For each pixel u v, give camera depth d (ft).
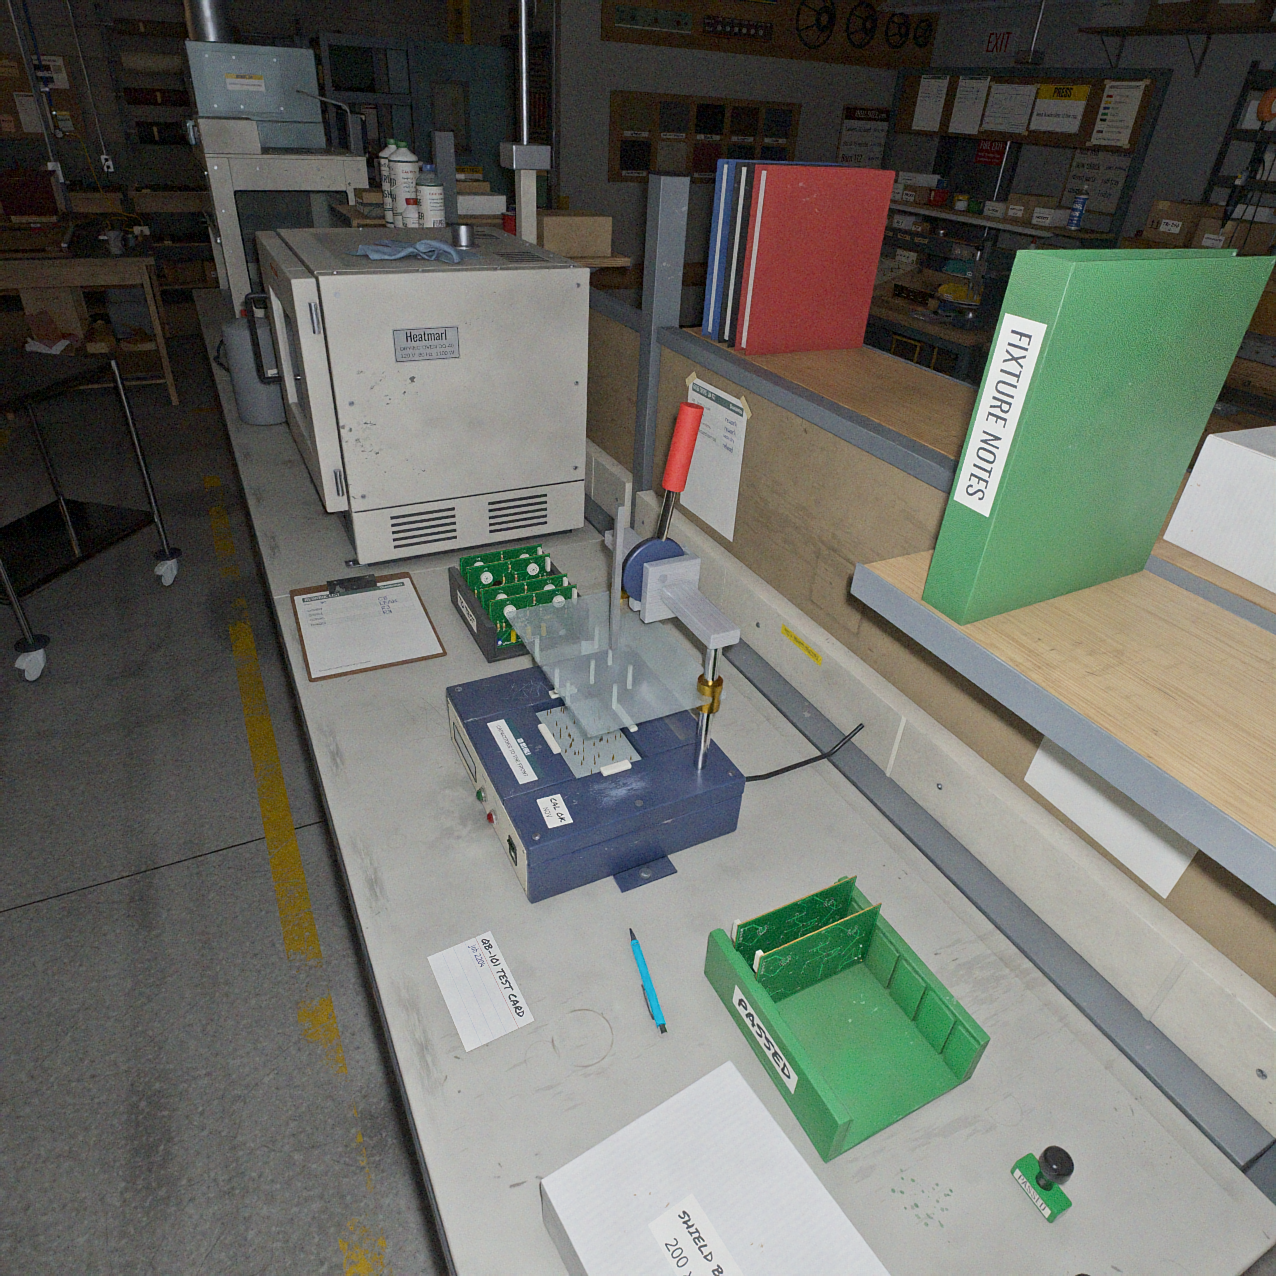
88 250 15.321
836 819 3.788
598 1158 2.277
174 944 6.367
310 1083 5.540
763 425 4.559
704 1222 2.153
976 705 3.589
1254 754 1.938
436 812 3.689
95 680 9.056
